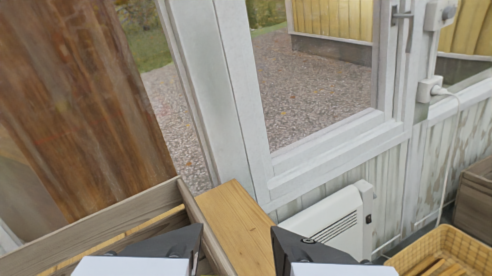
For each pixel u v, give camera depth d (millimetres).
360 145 996
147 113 1290
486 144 1399
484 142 1385
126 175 1242
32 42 910
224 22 639
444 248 1302
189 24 613
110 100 1141
